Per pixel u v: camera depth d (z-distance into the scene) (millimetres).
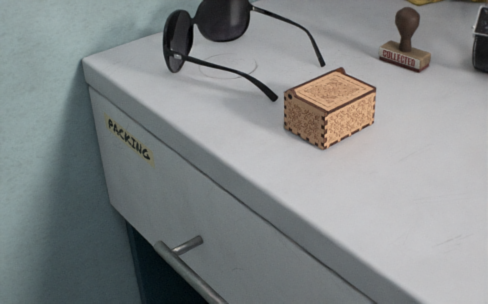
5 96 701
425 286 415
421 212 479
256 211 535
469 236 453
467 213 475
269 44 741
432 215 476
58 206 809
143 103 640
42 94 729
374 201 493
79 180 813
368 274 441
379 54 691
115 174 789
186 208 653
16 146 736
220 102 632
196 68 697
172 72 674
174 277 968
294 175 527
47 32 700
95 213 851
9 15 664
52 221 812
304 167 535
